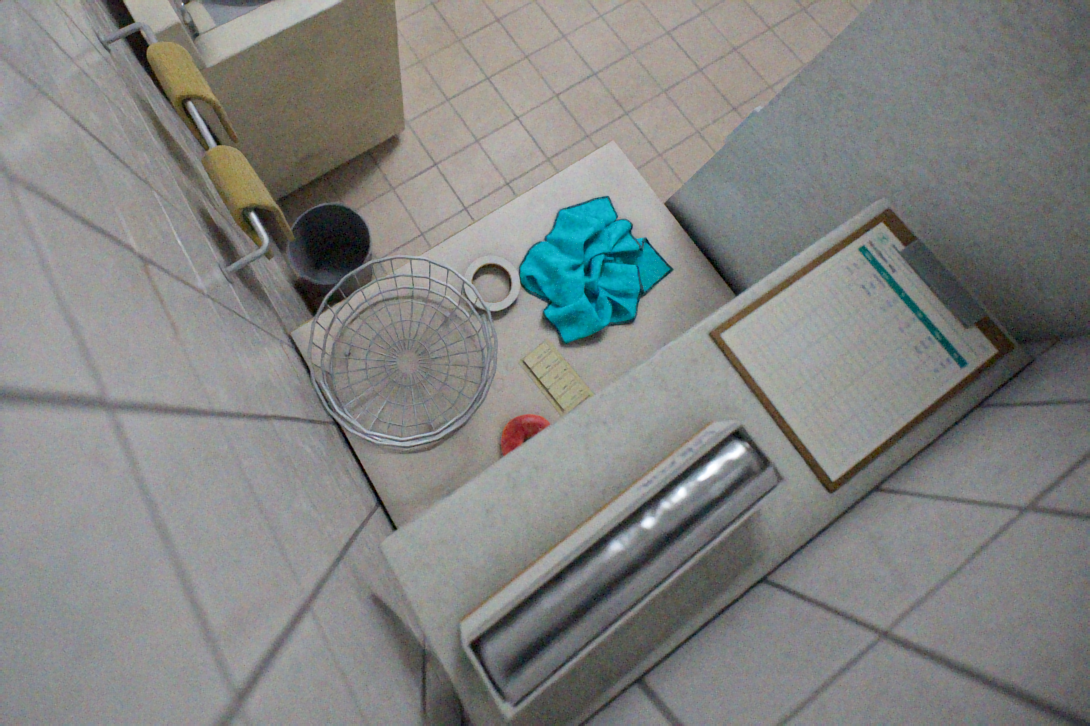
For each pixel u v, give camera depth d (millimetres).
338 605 448
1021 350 595
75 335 291
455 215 2047
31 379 236
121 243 444
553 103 2187
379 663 464
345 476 782
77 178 426
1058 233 554
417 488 939
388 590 643
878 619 404
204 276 646
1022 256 593
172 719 203
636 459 559
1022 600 349
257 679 275
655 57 2254
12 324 245
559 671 457
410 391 985
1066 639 311
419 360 983
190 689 222
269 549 377
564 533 539
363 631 471
